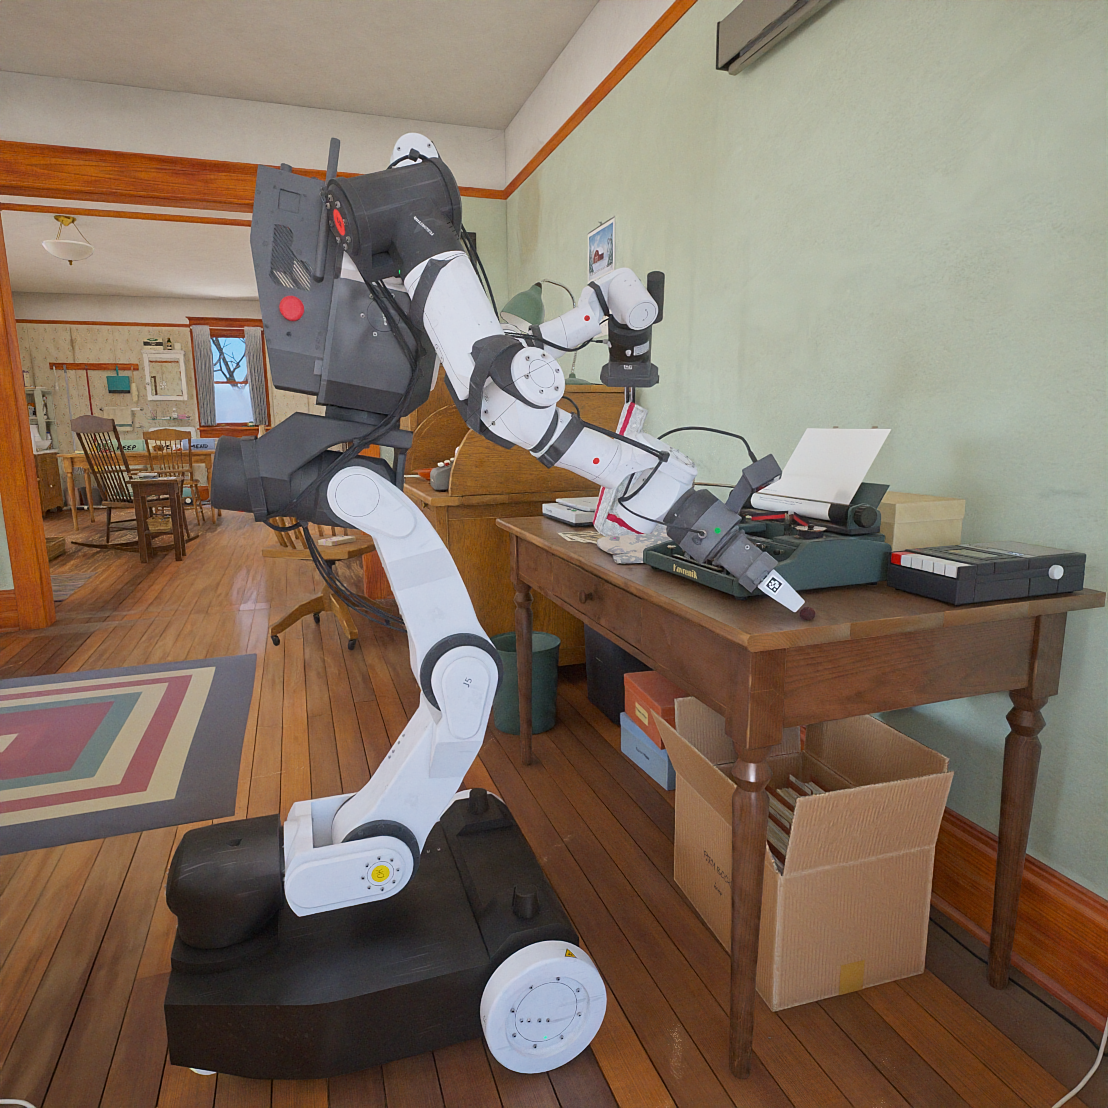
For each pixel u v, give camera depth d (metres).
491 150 4.165
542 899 1.270
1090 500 1.236
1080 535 1.256
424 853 1.485
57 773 2.206
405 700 2.767
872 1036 1.242
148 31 3.081
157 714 2.647
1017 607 1.118
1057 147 1.247
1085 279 1.219
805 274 1.867
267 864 1.201
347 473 1.122
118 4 2.882
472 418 0.979
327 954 1.206
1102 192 1.184
